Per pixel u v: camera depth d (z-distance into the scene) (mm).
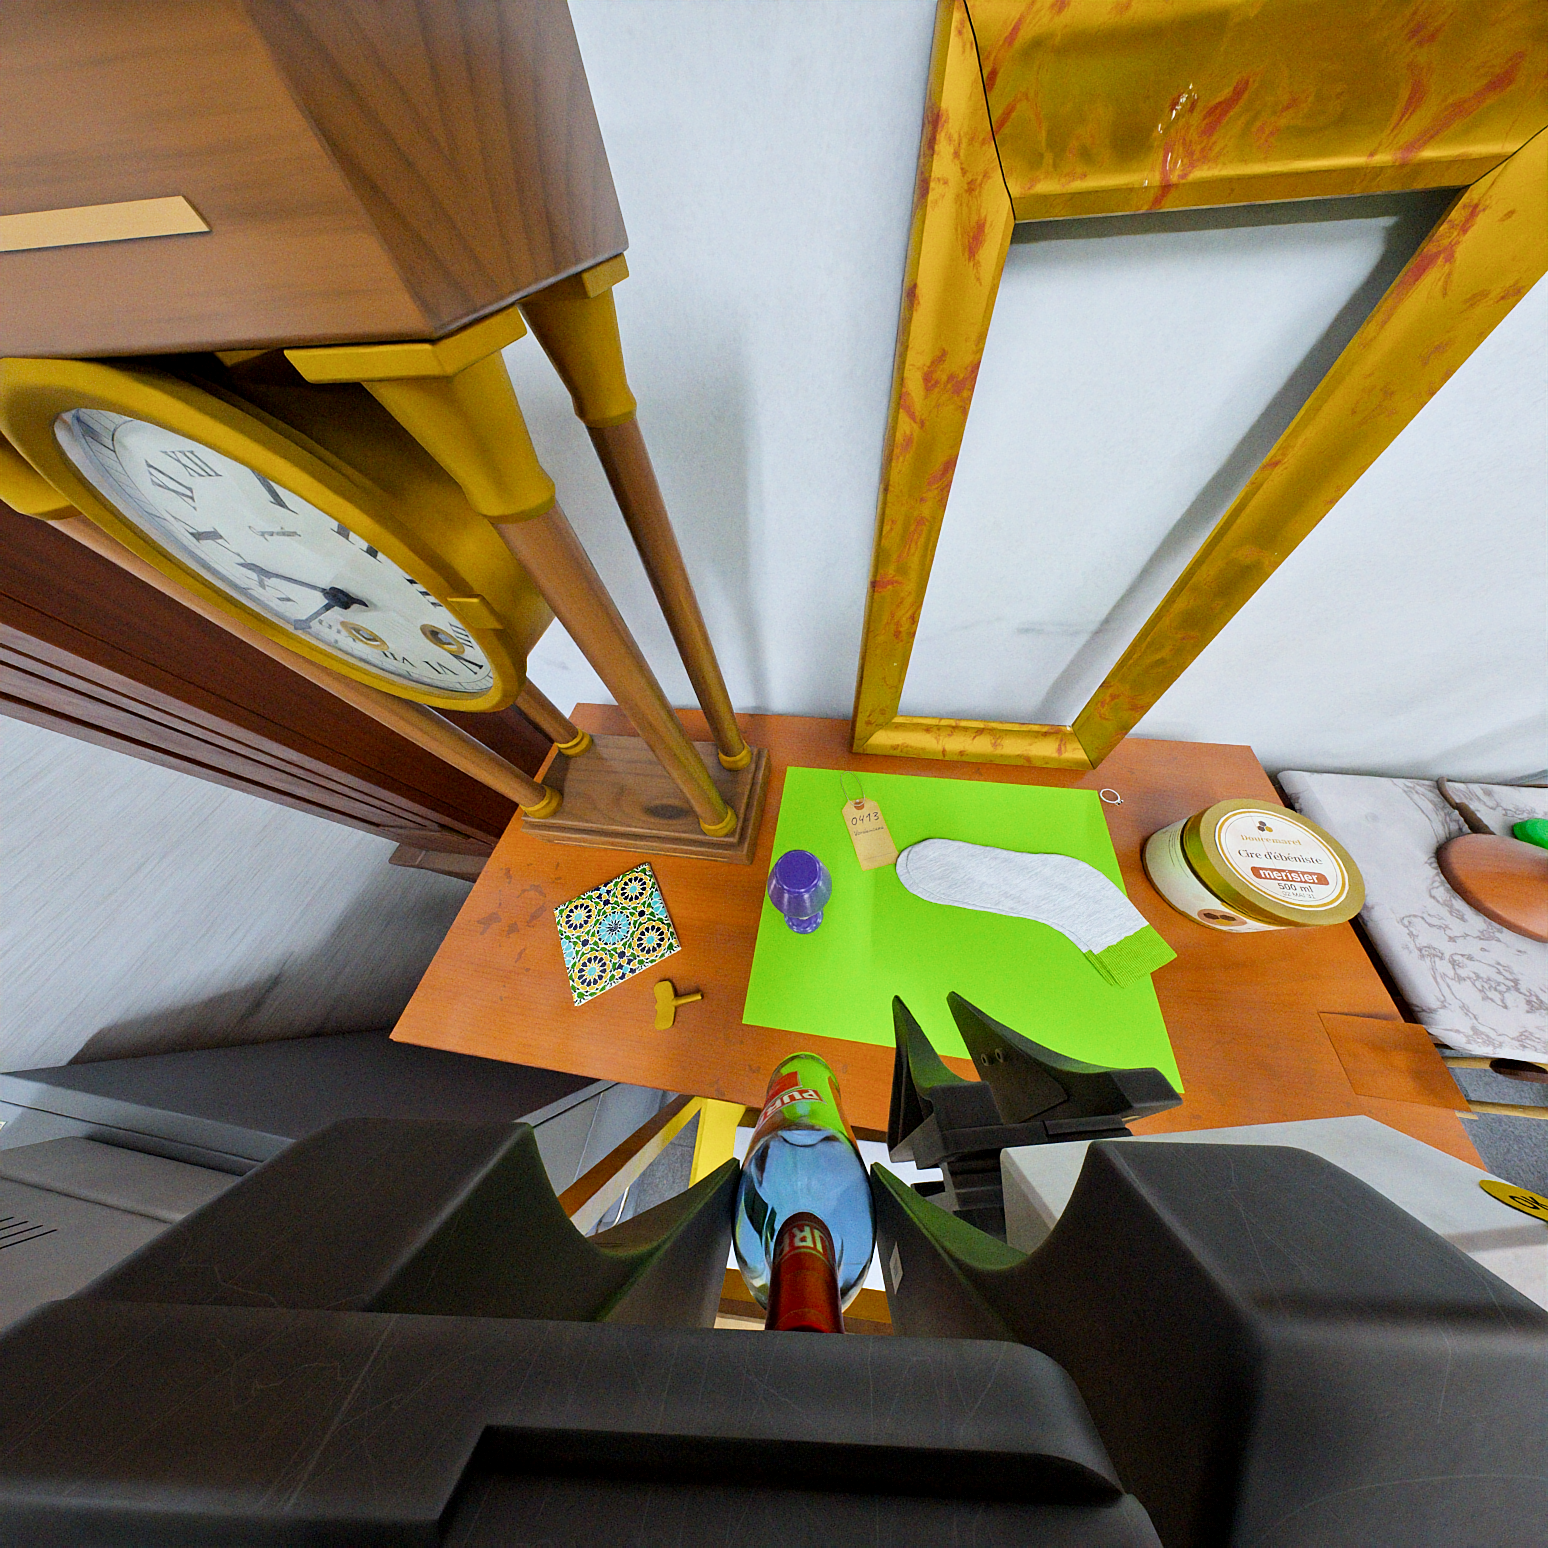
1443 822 408
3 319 75
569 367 126
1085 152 156
